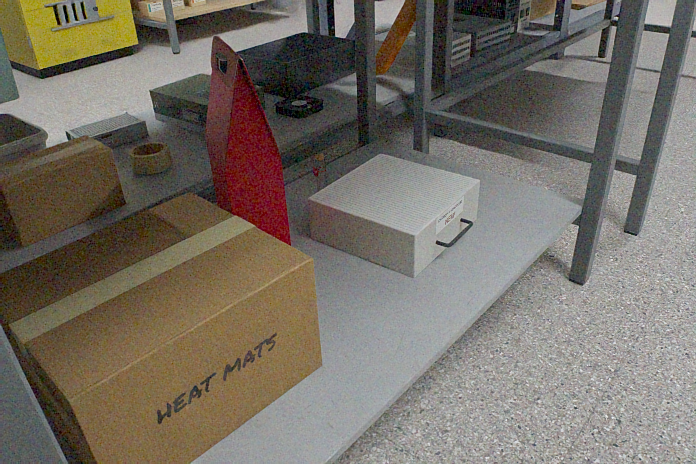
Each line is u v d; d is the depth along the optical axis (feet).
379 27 8.413
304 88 6.307
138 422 2.105
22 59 10.035
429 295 3.318
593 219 4.088
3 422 1.062
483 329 4.020
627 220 4.945
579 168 6.135
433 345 2.963
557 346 3.844
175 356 2.129
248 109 3.184
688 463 3.022
